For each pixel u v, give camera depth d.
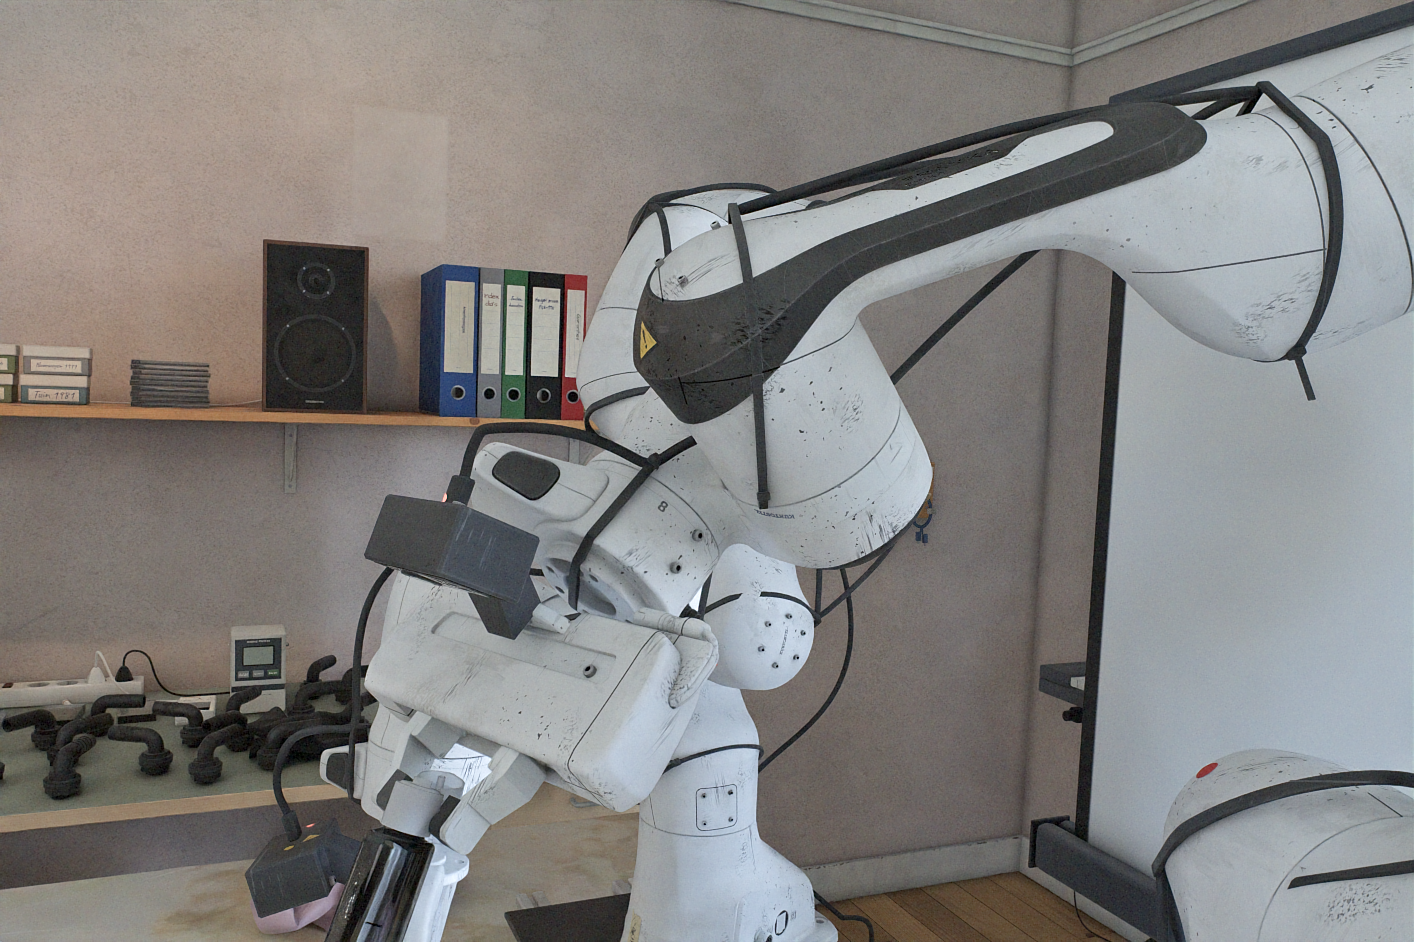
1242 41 2.714
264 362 2.220
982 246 0.467
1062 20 3.242
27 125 2.266
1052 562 3.332
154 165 2.361
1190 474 1.399
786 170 2.939
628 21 2.736
